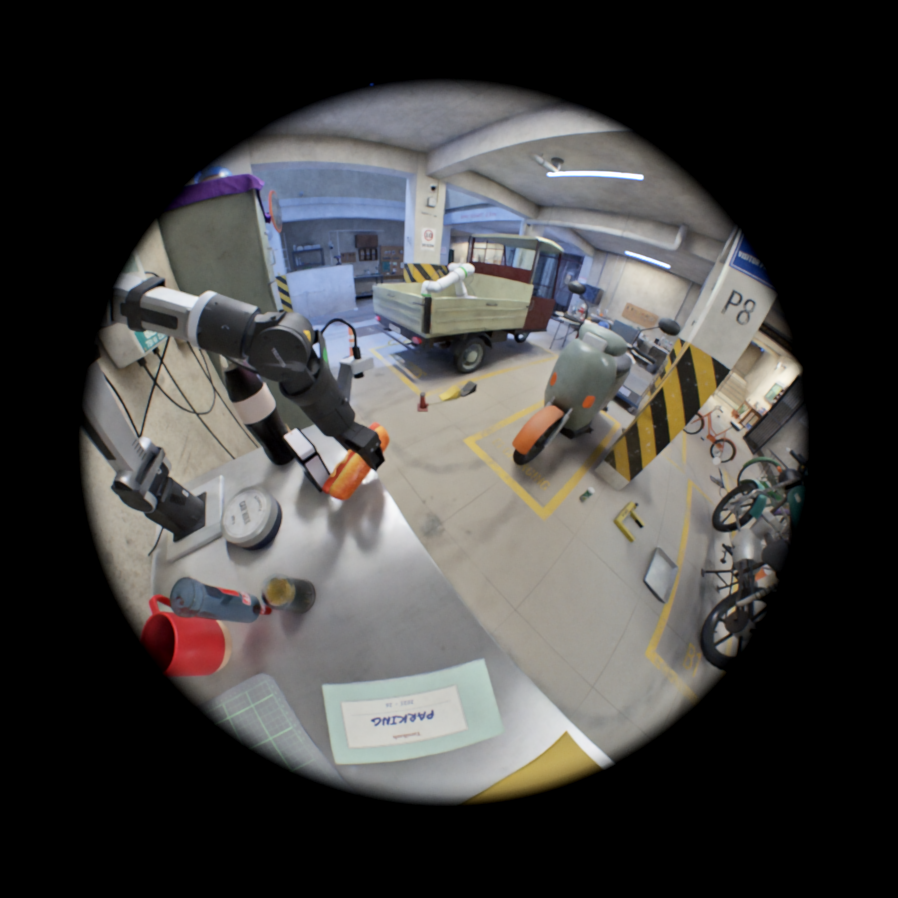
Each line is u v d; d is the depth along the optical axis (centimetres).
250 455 38.9
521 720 13.6
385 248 530.4
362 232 463.9
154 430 29.3
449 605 25.0
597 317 459.3
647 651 60.2
